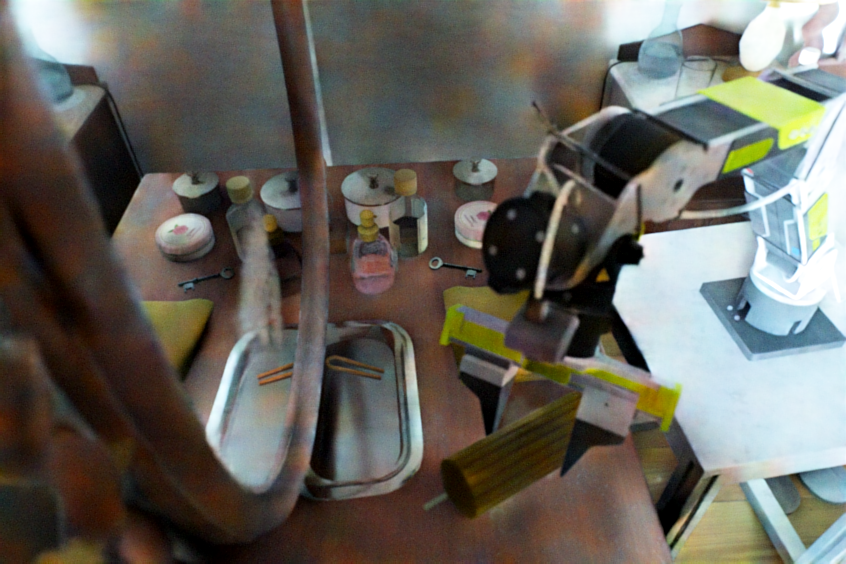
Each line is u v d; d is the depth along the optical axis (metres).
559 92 1.605
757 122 0.448
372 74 1.549
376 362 0.734
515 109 1.634
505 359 0.481
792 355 0.825
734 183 1.409
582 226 0.394
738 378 0.799
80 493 0.214
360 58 1.519
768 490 1.252
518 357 0.477
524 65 1.549
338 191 1.002
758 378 0.798
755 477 0.746
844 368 0.807
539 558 0.565
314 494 0.601
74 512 0.216
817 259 0.742
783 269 0.771
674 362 0.821
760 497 1.242
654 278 0.940
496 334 0.483
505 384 0.485
